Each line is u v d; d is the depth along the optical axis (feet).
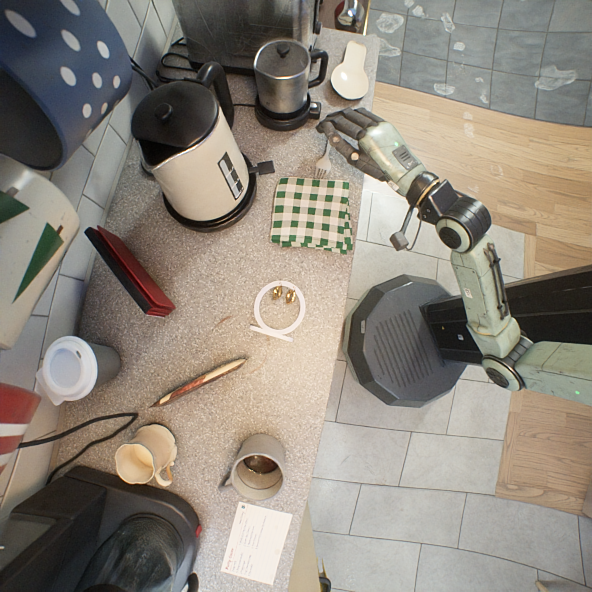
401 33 5.405
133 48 1.638
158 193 1.806
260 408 1.667
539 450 4.479
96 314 1.716
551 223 4.953
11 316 0.451
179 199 1.436
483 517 4.348
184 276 1.747
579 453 4.479
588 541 4.331
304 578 1.890
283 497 1.607
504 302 1.553
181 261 1.757
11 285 0.442
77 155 1.428
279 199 1.772
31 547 1.050
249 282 1.746
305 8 1.404
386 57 5.326
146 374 1.680
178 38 1.958
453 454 4.473
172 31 2.006
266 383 1.684
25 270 0.465
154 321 1.716
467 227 1.283
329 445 4.492
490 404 4.569
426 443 4.497
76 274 1.642
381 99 5.194
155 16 1.775
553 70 5.331
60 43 0.461
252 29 1.526
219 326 1.717
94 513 1.361
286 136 1.856
